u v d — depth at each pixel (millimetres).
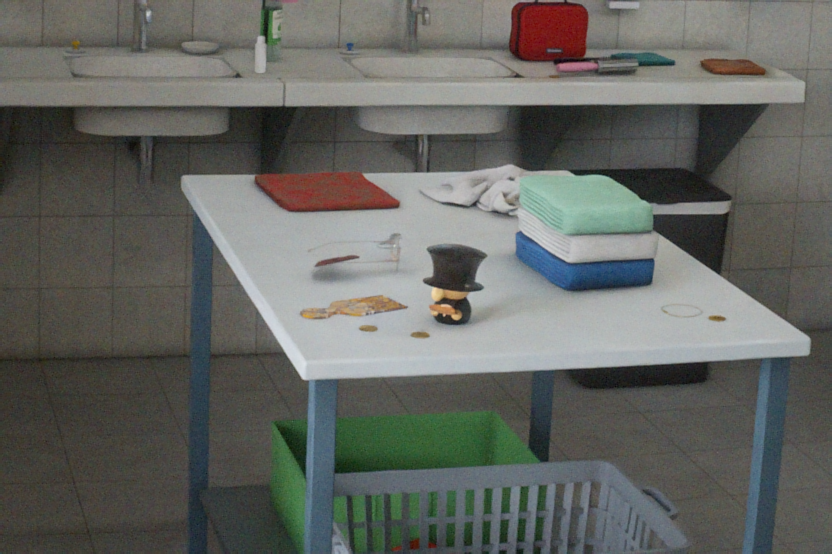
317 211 3763
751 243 6006
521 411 5270
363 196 3839
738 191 5967
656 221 5430
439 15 5617
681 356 3075
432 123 5210
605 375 5475
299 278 3318
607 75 5344
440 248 3108
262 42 5100
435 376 5513
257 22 5470
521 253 3497
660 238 3705
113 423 4983
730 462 4966
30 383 5227
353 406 5233
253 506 3966
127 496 4522
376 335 3041
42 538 4246
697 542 4454
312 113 5553
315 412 2939
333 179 3968
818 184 6042
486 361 2982
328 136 5576
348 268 3395
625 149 5840
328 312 3128
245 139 5509
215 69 5269
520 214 3506
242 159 5515
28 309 5401
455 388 5423
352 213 3764
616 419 5244
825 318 6121
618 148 5834
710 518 4598
